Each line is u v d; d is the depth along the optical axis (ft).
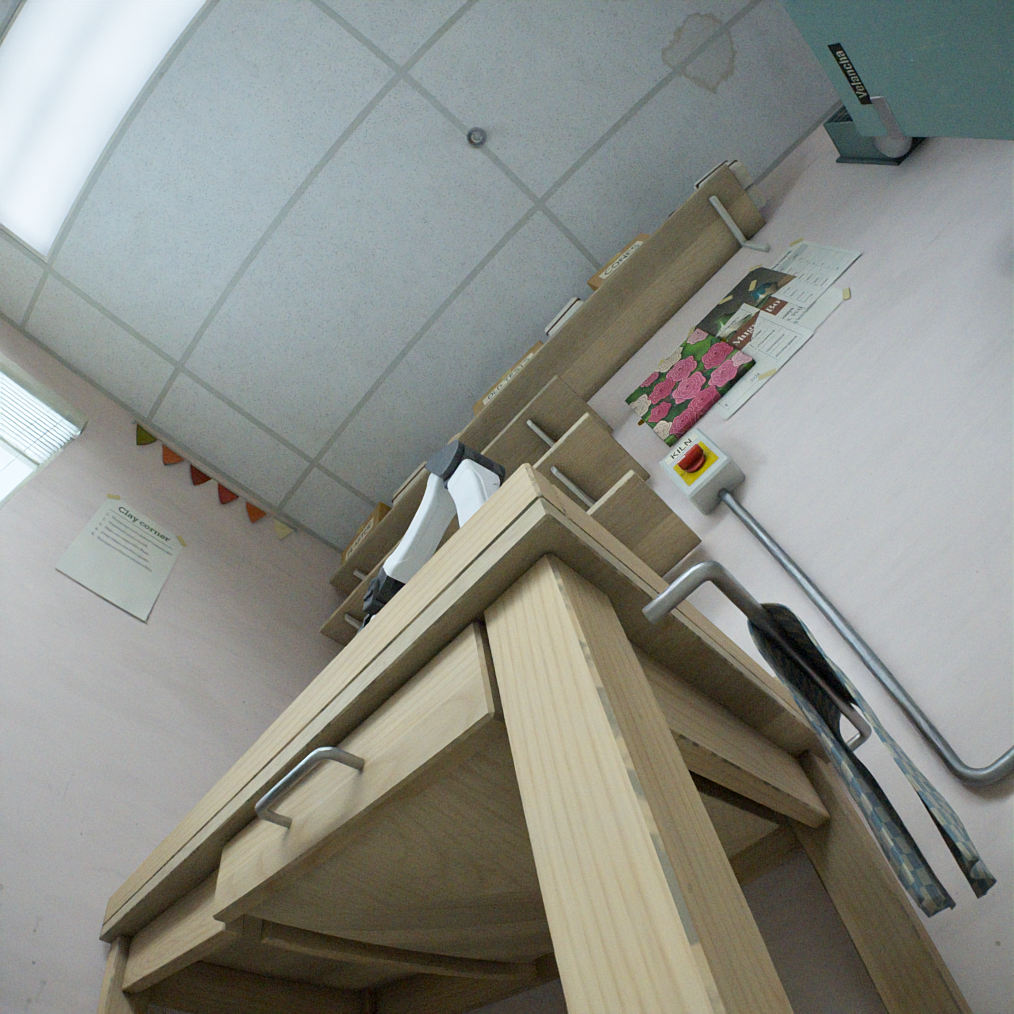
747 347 4.296
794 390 3.653
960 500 2.332
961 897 1.481
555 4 4.387
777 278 4.460
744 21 4.610
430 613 1.383
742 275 4.916
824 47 2.349
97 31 3.652
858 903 1.554
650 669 1.438
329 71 4.440
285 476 6.669
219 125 4.494
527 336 6.285
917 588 2.317
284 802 1.555
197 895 1.857
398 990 2.889
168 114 4.305
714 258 5.208
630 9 4.478
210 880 1.838
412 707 1.319
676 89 4.996
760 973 0.593
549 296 6.076
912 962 1.294
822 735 1.029
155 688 3.888
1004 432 2.273
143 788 3.239
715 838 0.813
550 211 5.568
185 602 4.746
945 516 2.364
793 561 2.895
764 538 3.106
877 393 3.067
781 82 5.016
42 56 3.608
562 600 1.135
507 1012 2.567
